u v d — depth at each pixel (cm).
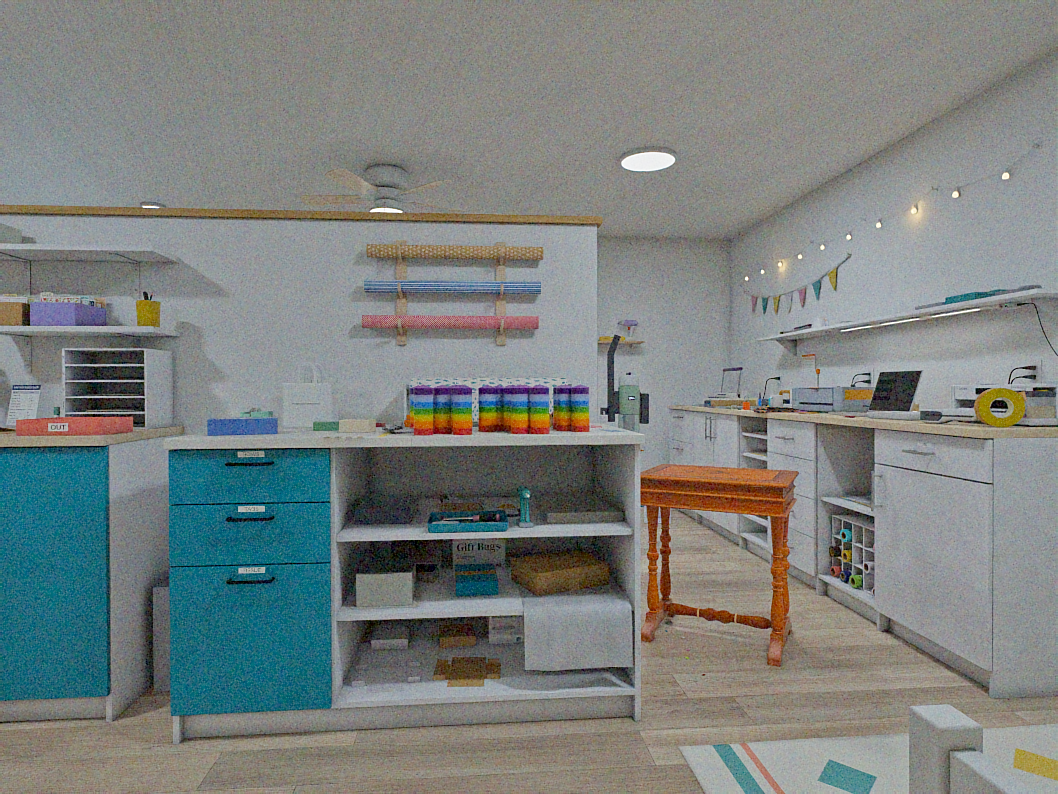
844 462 319.5
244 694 186.1
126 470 208.2
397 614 193.0
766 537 397.6
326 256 253.8
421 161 389.8
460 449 258.4
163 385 240.2
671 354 590.6
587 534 197.8
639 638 198.1
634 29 247.5
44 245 225.0
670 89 297.2
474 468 258.9
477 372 259.3
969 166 309.1
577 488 262.6
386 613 192.8
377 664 216.2
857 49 262.7
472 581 209.7
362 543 238.0
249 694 186.2
